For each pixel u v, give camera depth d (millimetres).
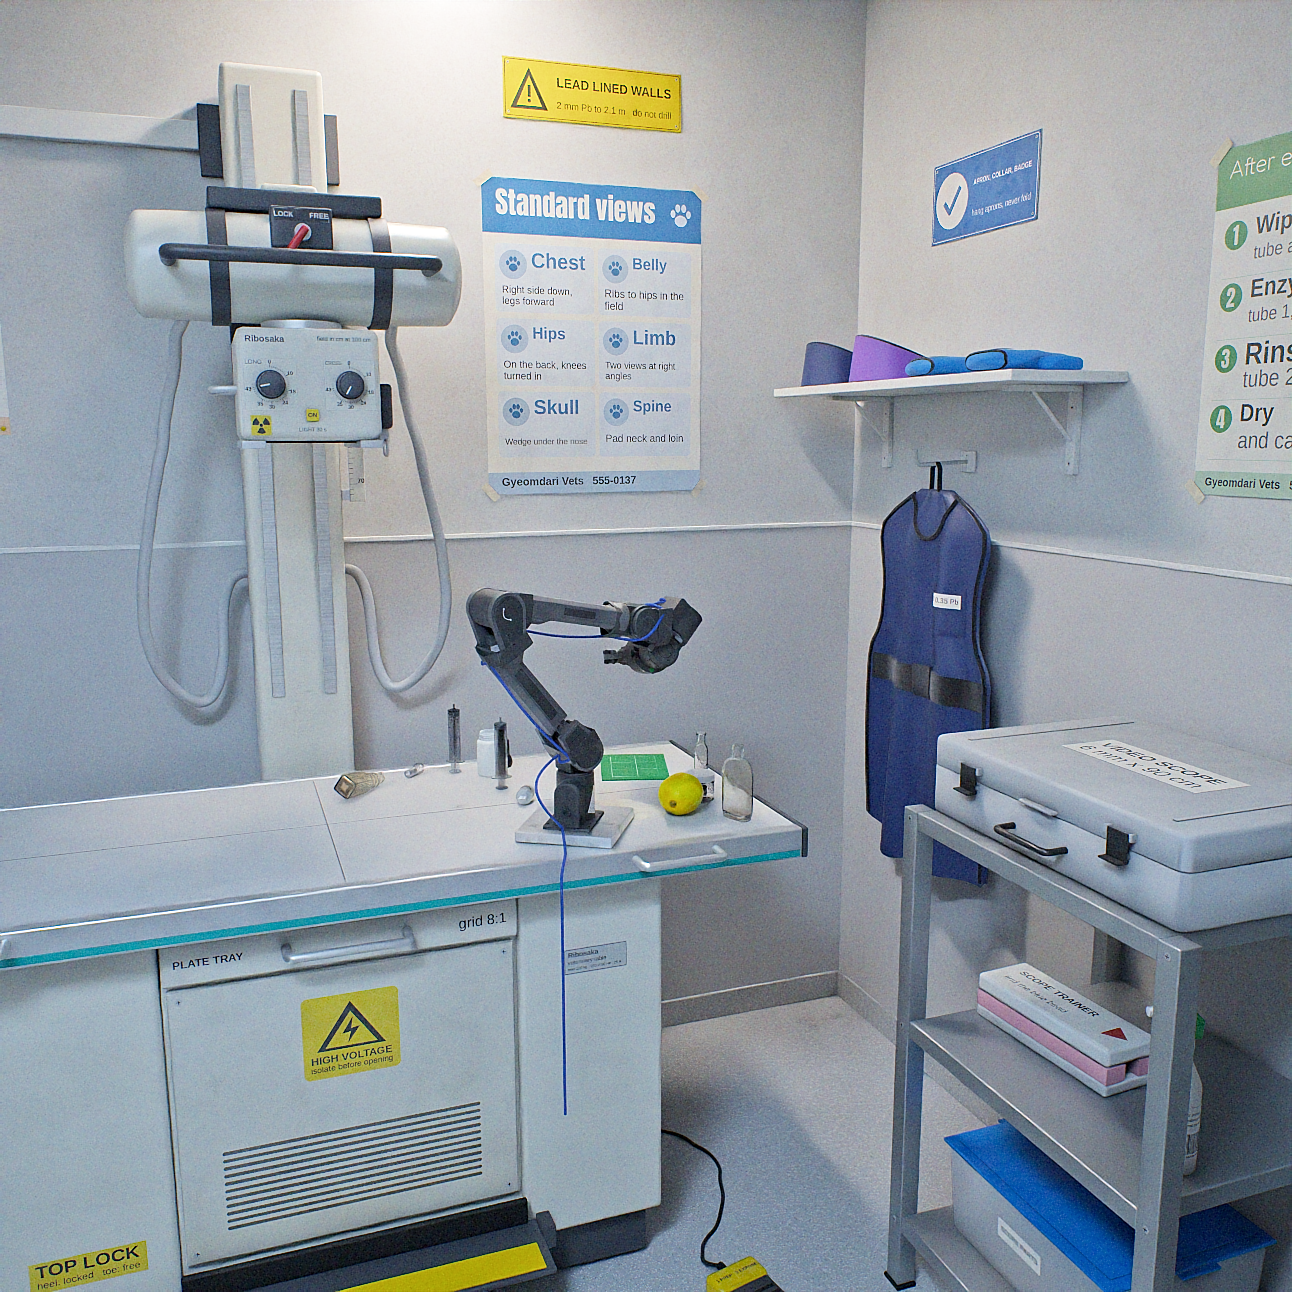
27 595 2263
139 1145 1728
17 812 2068
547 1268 1847
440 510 2517
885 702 2624
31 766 2315
